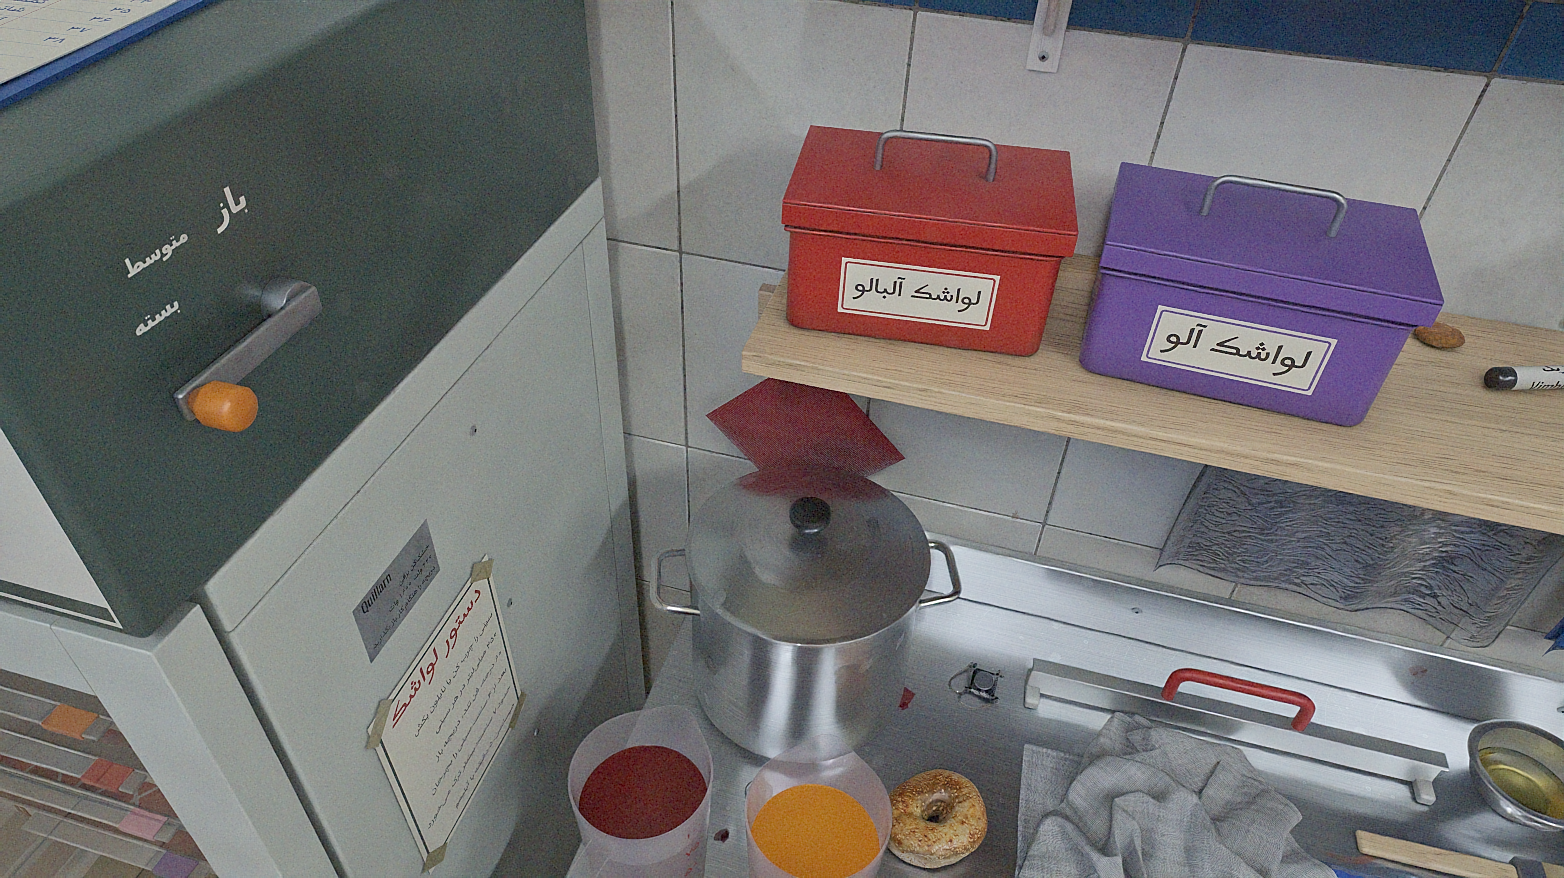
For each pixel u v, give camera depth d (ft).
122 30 1.660
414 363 2.189
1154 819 2.934
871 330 2.435
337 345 1.919
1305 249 2.140
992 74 2.584
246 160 1.606
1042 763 3.206
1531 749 3.221
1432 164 2.434
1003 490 3.429
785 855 2.589
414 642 2.436
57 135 1.380
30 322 1.310
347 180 1.850
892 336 2.435
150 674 1.683
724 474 3.757
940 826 2.924
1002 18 2.502
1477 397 2.356
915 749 3.233
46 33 1.627
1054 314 2.570
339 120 1.797
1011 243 2.210
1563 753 3.154
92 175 1.352
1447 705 3.390
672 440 3.720
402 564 2.305
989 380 2.346
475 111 2.218
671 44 2.780
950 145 2.487
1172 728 3.328
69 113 1.434
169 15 1.722
